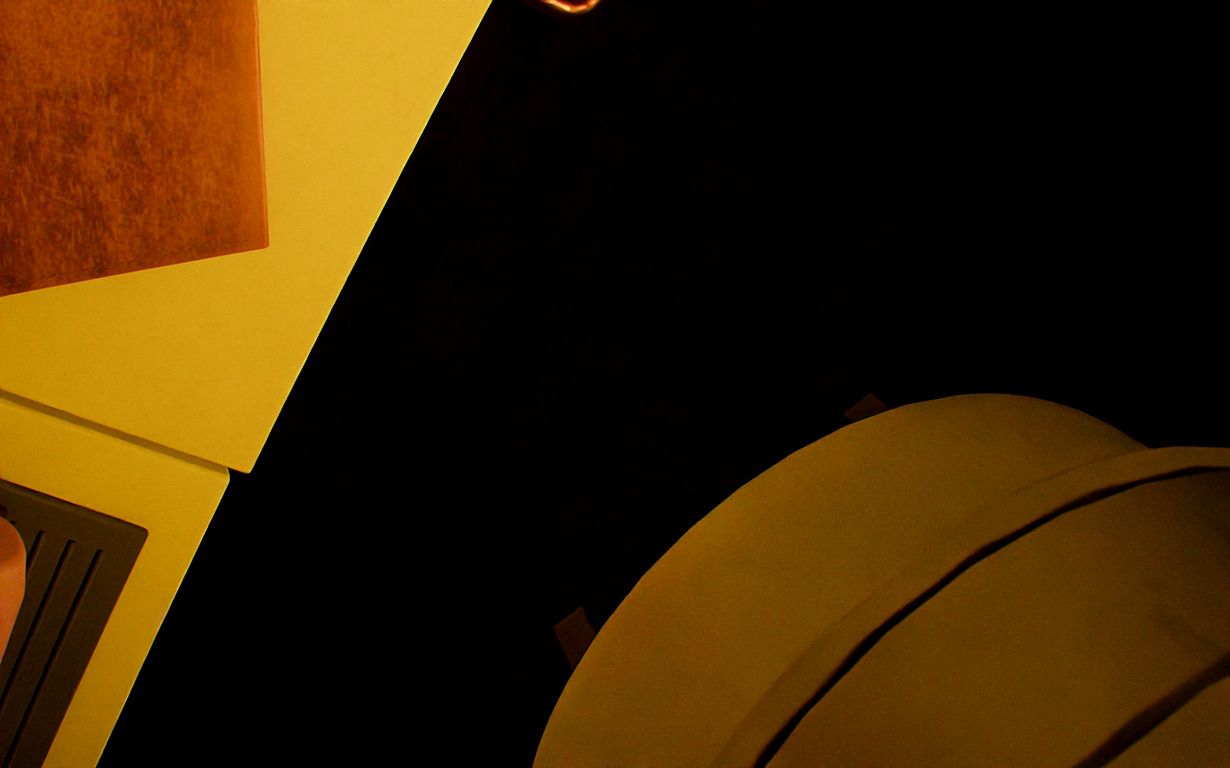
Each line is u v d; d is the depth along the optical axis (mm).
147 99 451
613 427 1658
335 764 1778
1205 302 1927
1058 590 83
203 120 462
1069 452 126
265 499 1540
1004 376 1848
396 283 1464
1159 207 1798
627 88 1444
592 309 1565
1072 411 140
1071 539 87
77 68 437
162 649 1592
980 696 79
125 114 451
